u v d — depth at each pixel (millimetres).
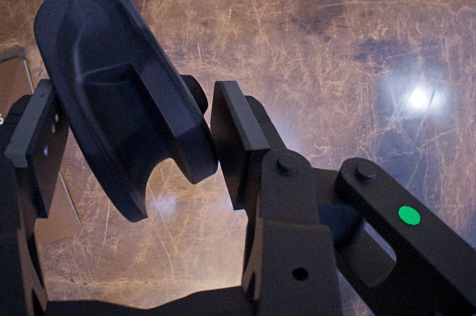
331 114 416
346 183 69
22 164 65
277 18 414
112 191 81
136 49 100
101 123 89
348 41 431
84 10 103
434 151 446
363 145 421
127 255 348
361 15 439
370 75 433
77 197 345
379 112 431
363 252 71
